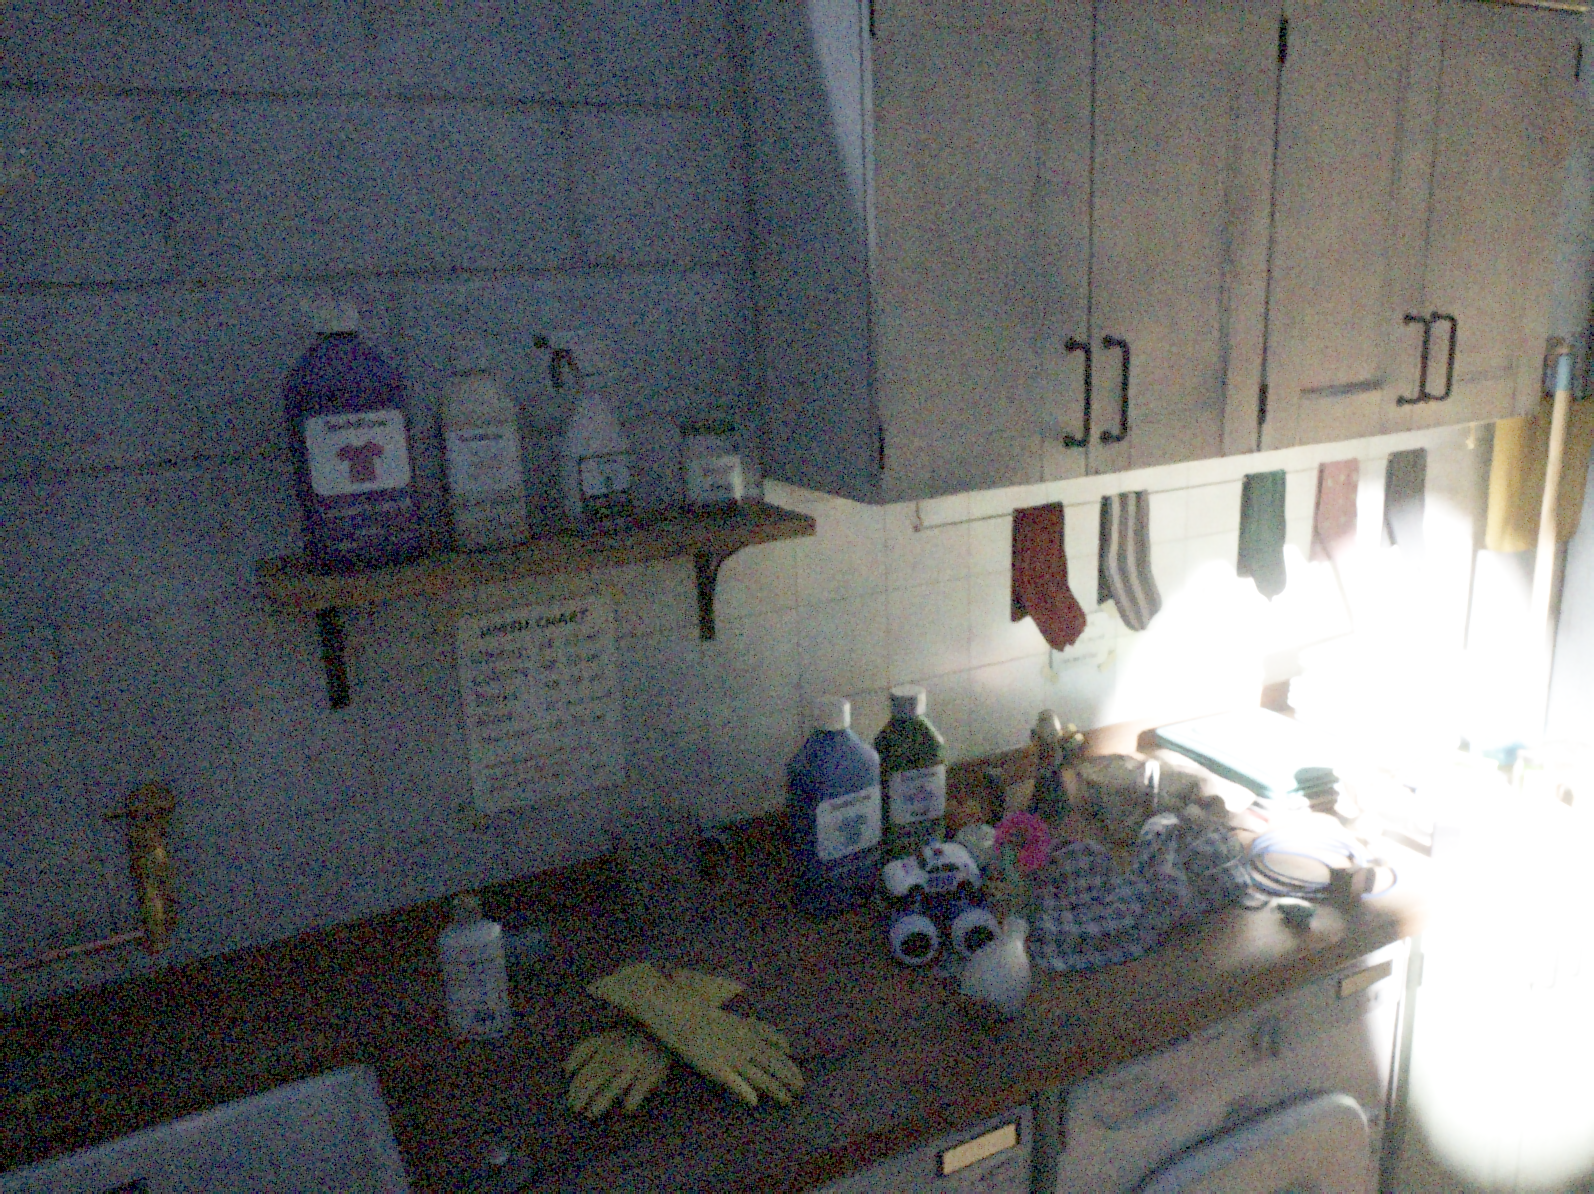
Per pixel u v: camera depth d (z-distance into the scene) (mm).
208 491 1364
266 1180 1330
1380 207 1697
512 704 1565
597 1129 1211
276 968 1484
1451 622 2491
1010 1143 1343
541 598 1558
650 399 1585
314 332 1381
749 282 1616
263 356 1362
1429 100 1691
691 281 1578
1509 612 2583
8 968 1326
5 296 1242
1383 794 1729
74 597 1323
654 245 1545
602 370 1434
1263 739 1992
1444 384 1830
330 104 1345
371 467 1296
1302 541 2211
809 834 1561
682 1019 1310
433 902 1562
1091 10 1401
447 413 1343
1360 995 1600
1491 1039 1760
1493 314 1860
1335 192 1650
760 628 1718
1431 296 1776
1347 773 1793
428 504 1480
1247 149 1554
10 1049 1363
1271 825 1804
